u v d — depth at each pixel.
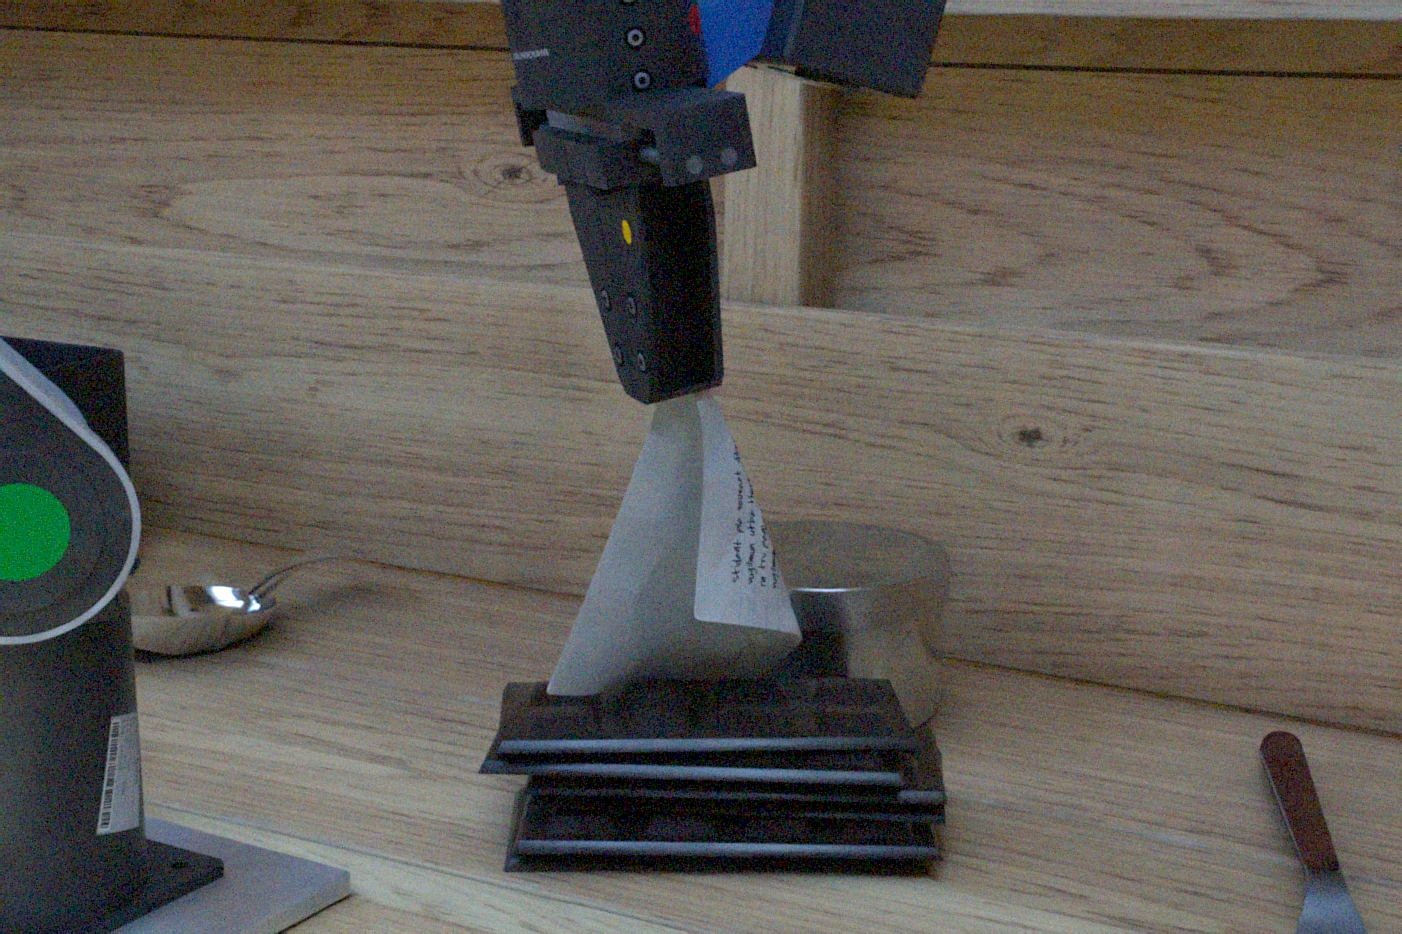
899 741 0.681
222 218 1.084
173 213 1.097
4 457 0.562
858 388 0.885
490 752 0.687
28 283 1.086
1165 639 0.845
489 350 0.966
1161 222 0.862
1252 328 0.854
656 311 0.668
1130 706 0.839
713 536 0.673
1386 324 0.830
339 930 0.639
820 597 0.775
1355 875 0.690
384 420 1.001
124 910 0.622
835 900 0.662
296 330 1.014
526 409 0.963
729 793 0.680
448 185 1.017
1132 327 0.876
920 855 0.674
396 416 0.998
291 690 0.846
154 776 0.757
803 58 0.635
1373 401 0.790
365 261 1.048
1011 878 0.680
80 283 1.070
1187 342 0.826
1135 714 0.830
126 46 1.089
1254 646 0.829
